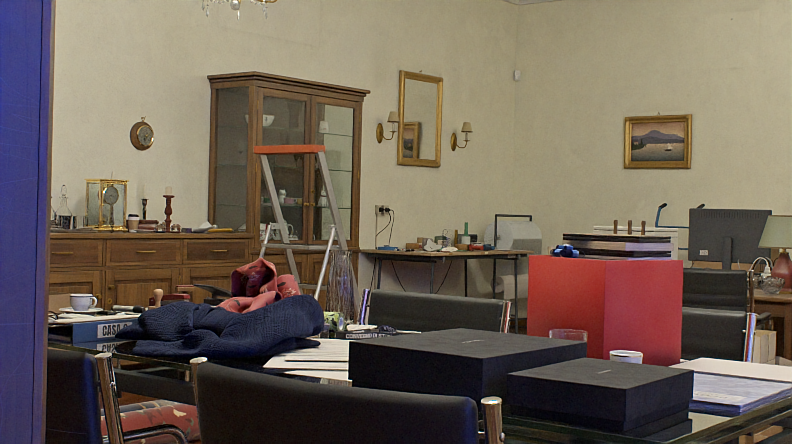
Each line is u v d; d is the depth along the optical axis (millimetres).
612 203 9587
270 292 2766
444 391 1729
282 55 7731
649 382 1610
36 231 333
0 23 322
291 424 1381
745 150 8842
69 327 2599
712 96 9023
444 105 9326
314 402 1354
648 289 2209
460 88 9512
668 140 9248
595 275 2160
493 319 2764
